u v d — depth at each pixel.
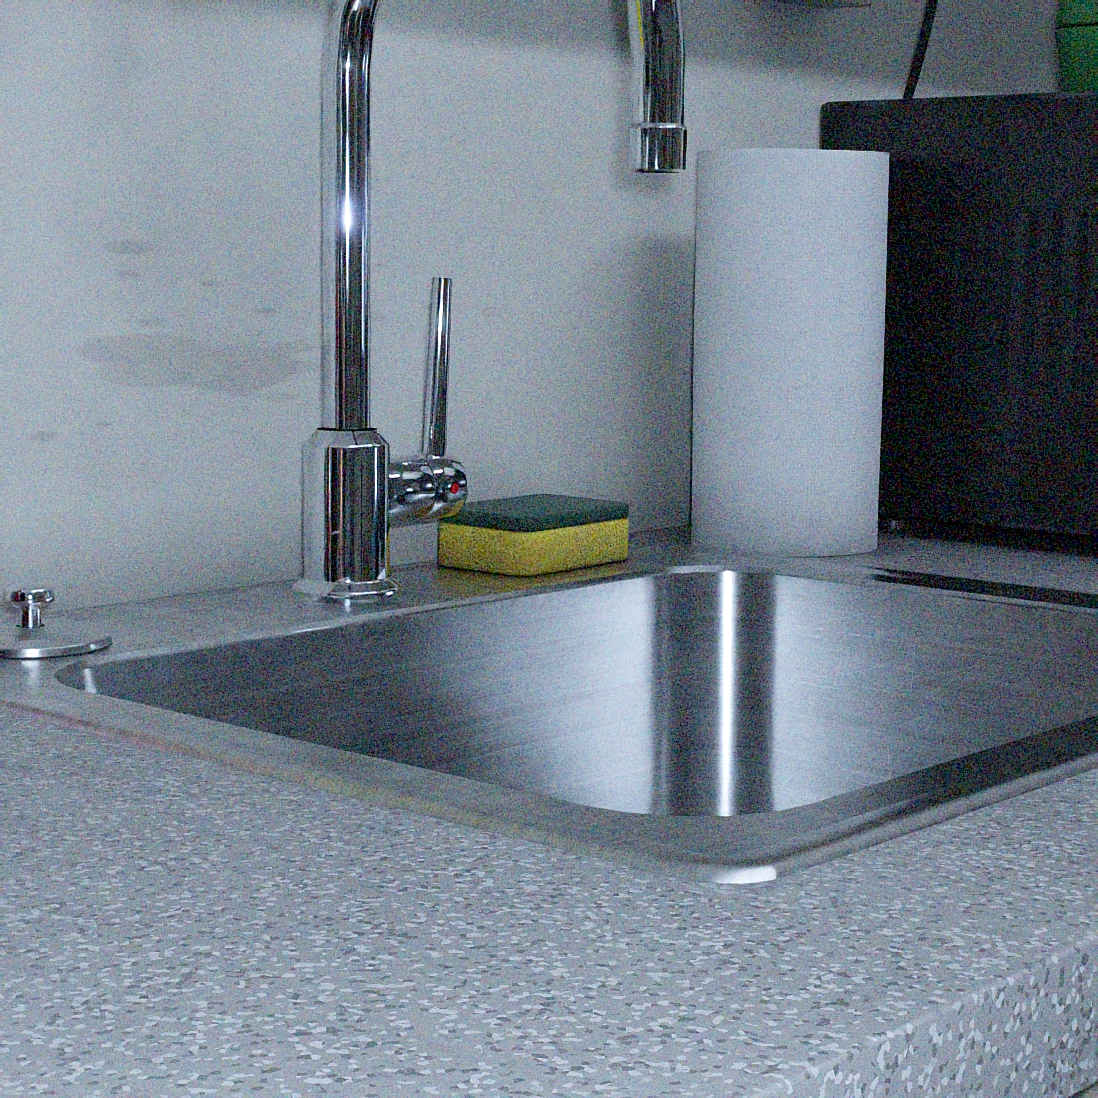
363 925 0.568
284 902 0.587
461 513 1.174
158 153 1.068
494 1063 0.473
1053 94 1.264
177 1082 0.460
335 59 1.045
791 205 1.237
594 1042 0.486
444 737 1.072
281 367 1.140
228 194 1.103
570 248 1.300
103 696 0.839
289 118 1.128
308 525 1.074
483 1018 0.500
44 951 0.544
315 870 0.617
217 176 1.096
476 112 1.230
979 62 1.619
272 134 1.120
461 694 1.080
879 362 1.280
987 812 0.691
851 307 1.253
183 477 1.098
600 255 1.321
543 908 0.584
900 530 1.391
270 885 0.602
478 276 1.243
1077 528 1.277
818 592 1.182
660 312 1.369
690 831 0.654
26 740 0.774
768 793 1.205
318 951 0.546
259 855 0.632
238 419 1.121
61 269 1.032
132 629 0.985
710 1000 0.514
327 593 1.063
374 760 0.740
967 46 1.605
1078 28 1.325
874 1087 0.491
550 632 1.128
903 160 1.332
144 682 0.935
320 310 1.156
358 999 0.512
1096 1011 0.569
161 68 1.064
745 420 1.261
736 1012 0.506
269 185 1.122
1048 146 1.268
